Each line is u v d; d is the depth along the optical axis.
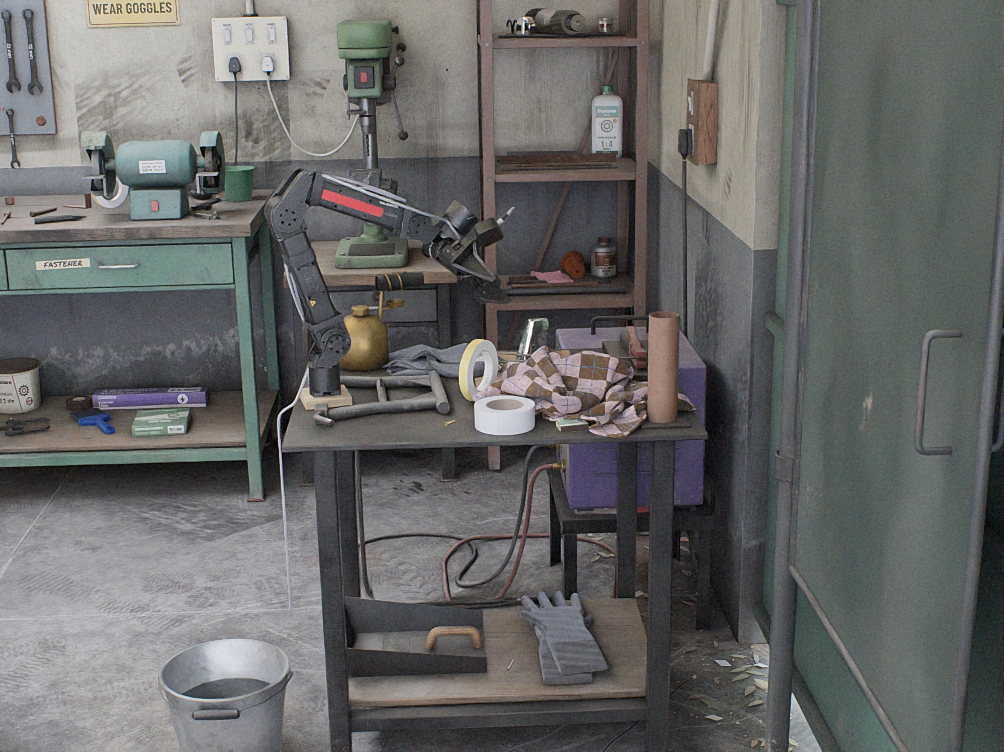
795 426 2.295
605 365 2.614
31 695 3.046
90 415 4.377
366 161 4.323
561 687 2.695
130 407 4.495
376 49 4.031
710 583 3.554
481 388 2.652
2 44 4.377
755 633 3.226
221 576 3.649
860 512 1.946
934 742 1.665
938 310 1.616
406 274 2.881
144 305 4.660
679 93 3.797
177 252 3.954
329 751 2.812
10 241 3.899
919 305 1.681
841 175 1.991
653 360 2.463
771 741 2.468
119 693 3.052
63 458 4.115
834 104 2.014
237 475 4.392
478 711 2.650
